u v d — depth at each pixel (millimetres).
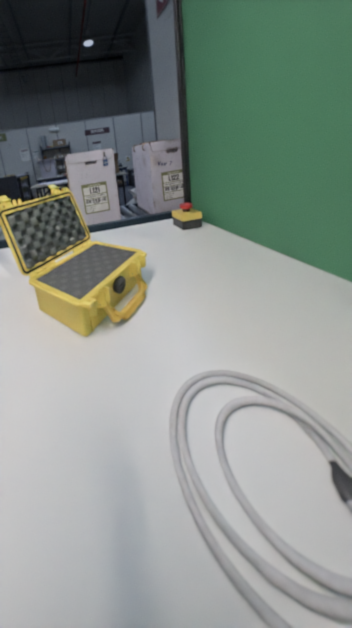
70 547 155
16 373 294
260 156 498
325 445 179
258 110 485
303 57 383
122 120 7586
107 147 7710
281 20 408
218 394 235
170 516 161
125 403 239
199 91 668
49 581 143
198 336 309
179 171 1186
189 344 299
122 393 250
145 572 141
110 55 17028
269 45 438
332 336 280
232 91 546
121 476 185
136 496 173
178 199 1218
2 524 169
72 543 156
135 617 128
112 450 202
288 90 416
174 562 143
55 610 134
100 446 207
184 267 490
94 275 390
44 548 156
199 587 134
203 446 196
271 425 203
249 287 394
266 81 456
